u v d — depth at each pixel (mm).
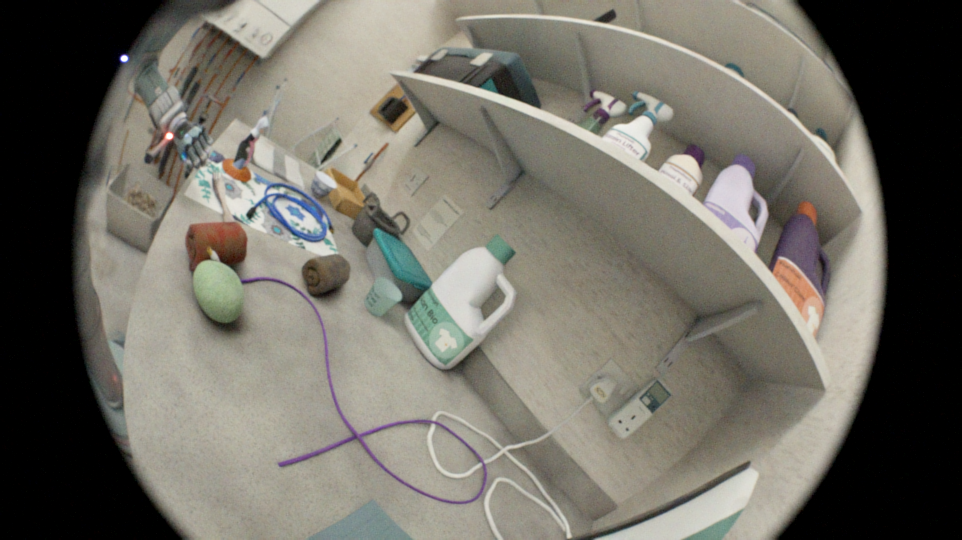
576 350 468
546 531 229
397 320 507
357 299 449
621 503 296
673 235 277
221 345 156
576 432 410
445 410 380
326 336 308
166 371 74
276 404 171
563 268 532
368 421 252
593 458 373
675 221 251
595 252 509
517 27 532
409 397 346
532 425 437
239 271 242
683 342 362
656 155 493
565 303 508
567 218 560
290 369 220
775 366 161
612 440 371
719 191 271
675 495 196
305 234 442
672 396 347
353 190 909
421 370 429
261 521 57
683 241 263
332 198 696
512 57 479
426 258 709
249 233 303
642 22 451
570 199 529
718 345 328
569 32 430
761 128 206
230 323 184
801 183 167
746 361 250
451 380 473
